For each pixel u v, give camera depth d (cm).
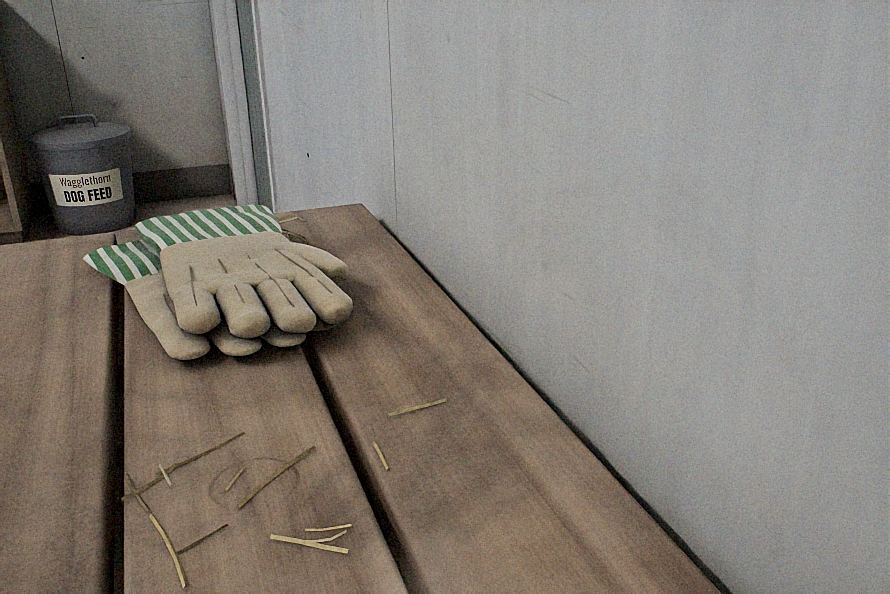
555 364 50.6
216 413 47.8
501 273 56.7
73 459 43.7
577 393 48.2
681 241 36.1
